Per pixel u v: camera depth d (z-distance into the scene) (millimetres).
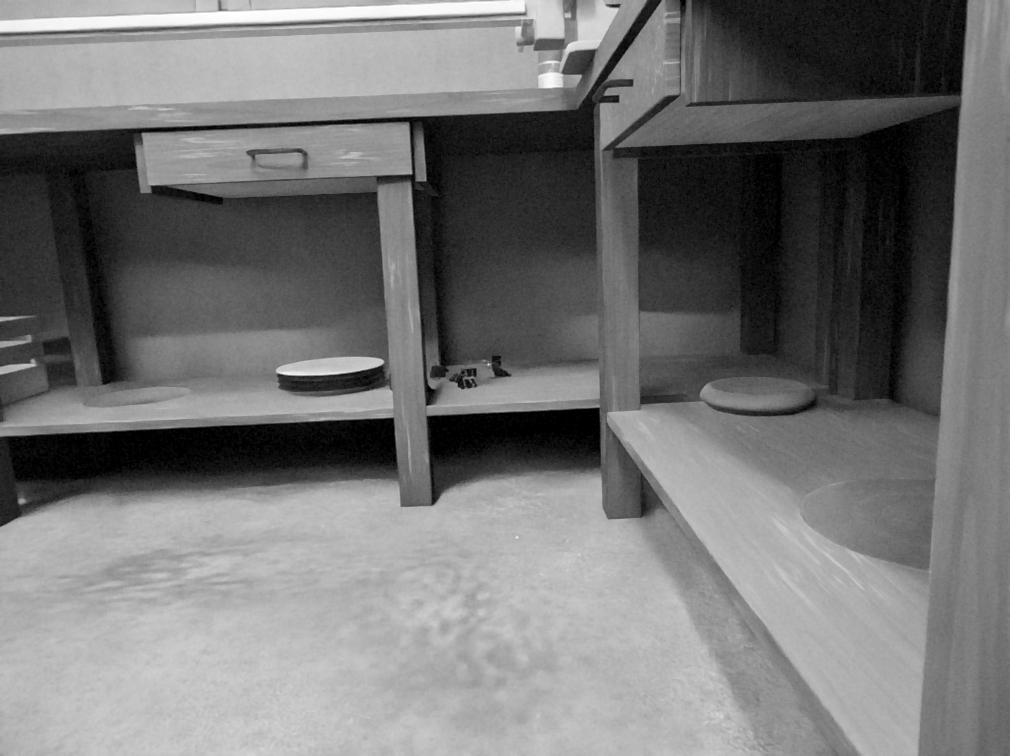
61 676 975
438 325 2006
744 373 1738
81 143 1521
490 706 871
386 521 1487
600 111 1302
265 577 1251
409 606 1126
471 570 1242
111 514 1603
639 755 776
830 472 989
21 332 1836
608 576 1197
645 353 2103
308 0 2007
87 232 1940
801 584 675
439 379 1830
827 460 1042
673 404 1442
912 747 456
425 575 1231
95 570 1311
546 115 1437
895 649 564
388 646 1014
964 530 335
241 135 1401
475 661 967
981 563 325
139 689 938
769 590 667
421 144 1431
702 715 837
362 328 2071
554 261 2049
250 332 2065
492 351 2091
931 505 852
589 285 2064
